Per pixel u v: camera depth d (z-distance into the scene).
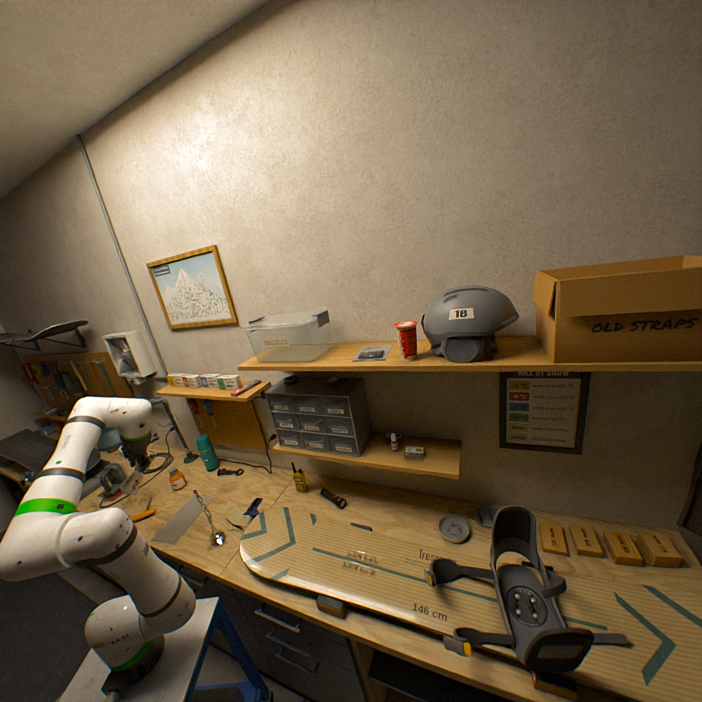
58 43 0.801
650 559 0.825
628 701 0.582
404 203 0.885
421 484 1.249
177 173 1.166
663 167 0.637
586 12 0.594
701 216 0.640
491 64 0.691
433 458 1.029
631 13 0.568
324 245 1.034
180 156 1.132
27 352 2.442
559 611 0.727
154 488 1.575
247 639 1.248
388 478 1.310
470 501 1.169
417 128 0.801
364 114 0.839
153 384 1.792
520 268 0.828
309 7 0.789
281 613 1.001
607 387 0.846
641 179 0.660
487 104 0.723
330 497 1.281
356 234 0.976
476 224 0.831
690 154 0.611
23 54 0.806
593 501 0.982
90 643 0.770
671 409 0.799
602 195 0.700
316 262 1.069
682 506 0.874
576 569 0.858
